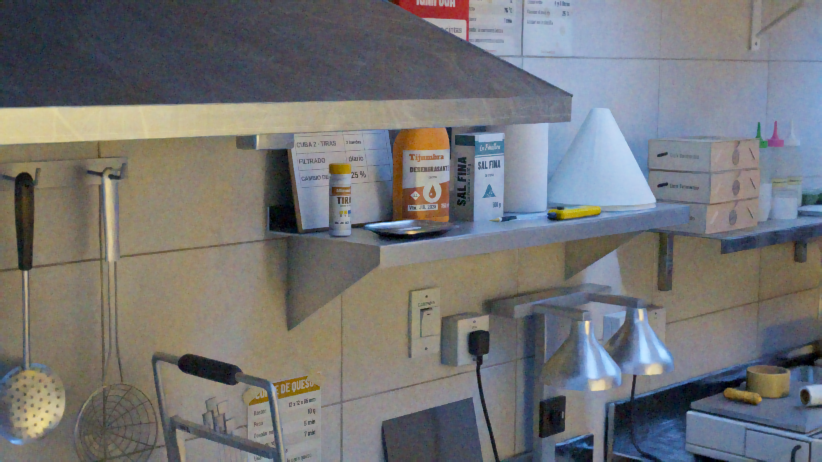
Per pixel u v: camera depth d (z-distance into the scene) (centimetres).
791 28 313.9
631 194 234.2
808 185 327.5
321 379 213.5
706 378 295.9
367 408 222.1
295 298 205.3
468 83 145.7
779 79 312.1
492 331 244.1
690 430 266.5
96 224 180.6
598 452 272.5
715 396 272.1
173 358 180.3
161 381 184.8
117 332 177.9
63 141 107.3
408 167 205.9
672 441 279.5
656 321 276.2
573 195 234.4
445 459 234.1
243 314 200.8
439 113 139.3
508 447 250.8
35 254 174.2
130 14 124.9
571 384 228.2
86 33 118.3
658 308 276.9
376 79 136.4
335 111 128.6
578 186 234.6
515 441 252.2
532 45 244.1
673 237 281.2
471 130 234.5
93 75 112.9
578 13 253.7
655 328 276.2
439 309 231.6
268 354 205.1
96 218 180.5
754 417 257.4
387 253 186.8
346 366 217.6
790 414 258.6
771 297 319.3
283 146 188.3
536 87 153.2
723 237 253.3
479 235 200.9
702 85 288.0
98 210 180.6
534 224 212.5
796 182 306.8
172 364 192.0
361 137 209.2
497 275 243.6
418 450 229.7
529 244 209.9
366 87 133.9
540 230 211.6
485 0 233.4
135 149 184.0
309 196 199.9
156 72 118.0
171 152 188.4
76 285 179.2
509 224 212.2
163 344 190.5
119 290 184.3
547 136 231.1
